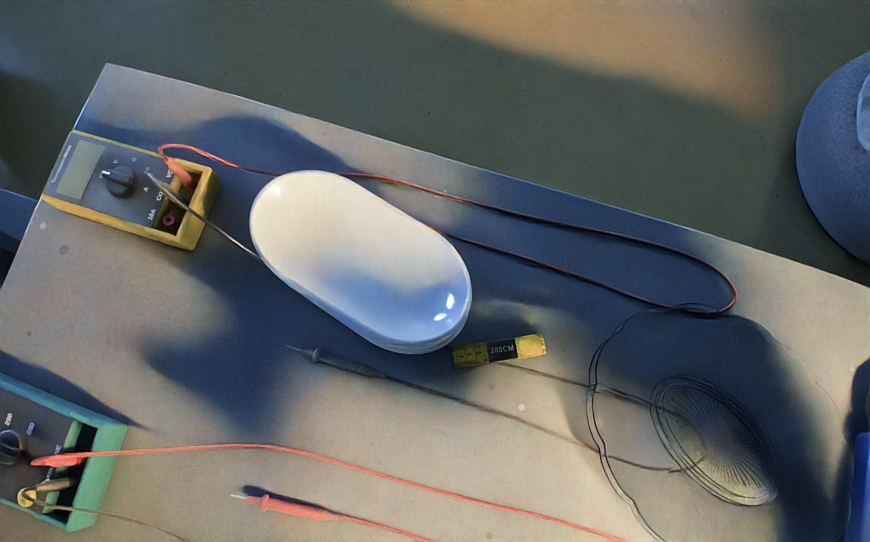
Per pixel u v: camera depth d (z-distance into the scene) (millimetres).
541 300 611
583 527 559
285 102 1463
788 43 1522
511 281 615
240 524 560
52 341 596
